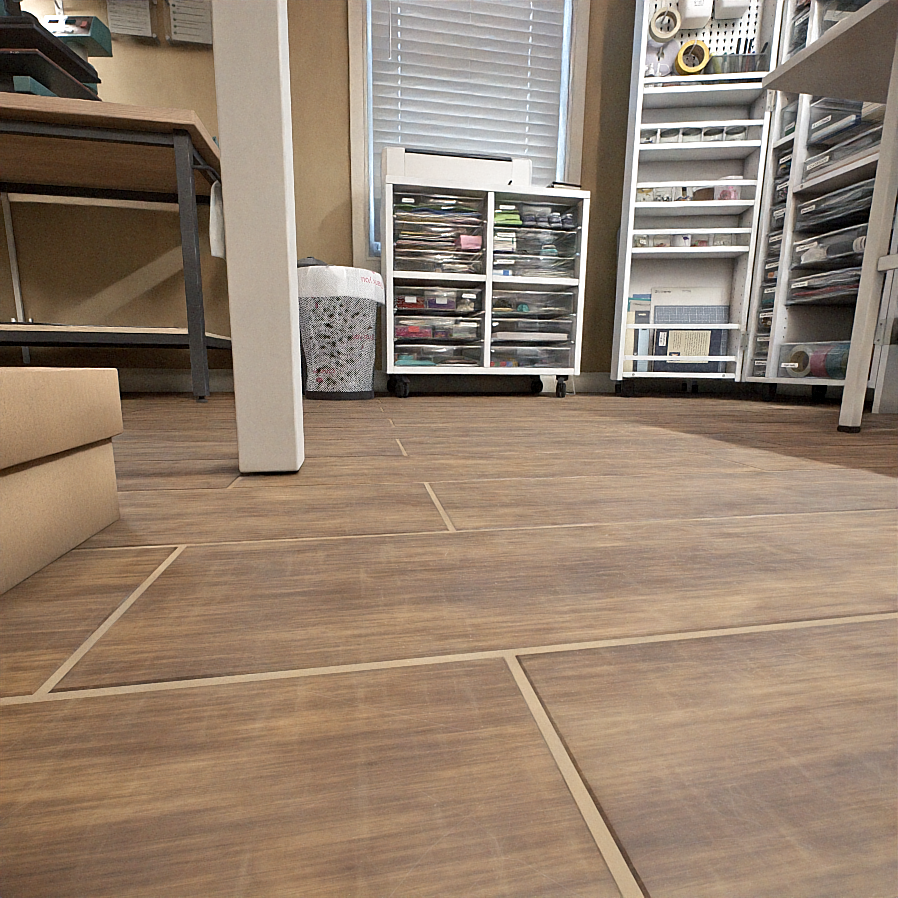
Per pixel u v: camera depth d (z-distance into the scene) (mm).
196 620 228
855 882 115
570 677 189
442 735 159
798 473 562
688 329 1861
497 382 2219
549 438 814
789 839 125
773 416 1230
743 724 165
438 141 2055
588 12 2015
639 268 1907
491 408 1371
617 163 2158
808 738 159
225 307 1979
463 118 2054
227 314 1985
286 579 272
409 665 197
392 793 137
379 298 1626
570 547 325
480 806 133
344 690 180
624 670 194
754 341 1790
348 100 1930
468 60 2017
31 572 272
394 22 1953
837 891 113
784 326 1683
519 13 2026
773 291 1769
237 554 307
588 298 2240
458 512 399
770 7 1660
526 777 143
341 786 139
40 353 1891
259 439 512
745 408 1467
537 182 2155
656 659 201
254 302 489
